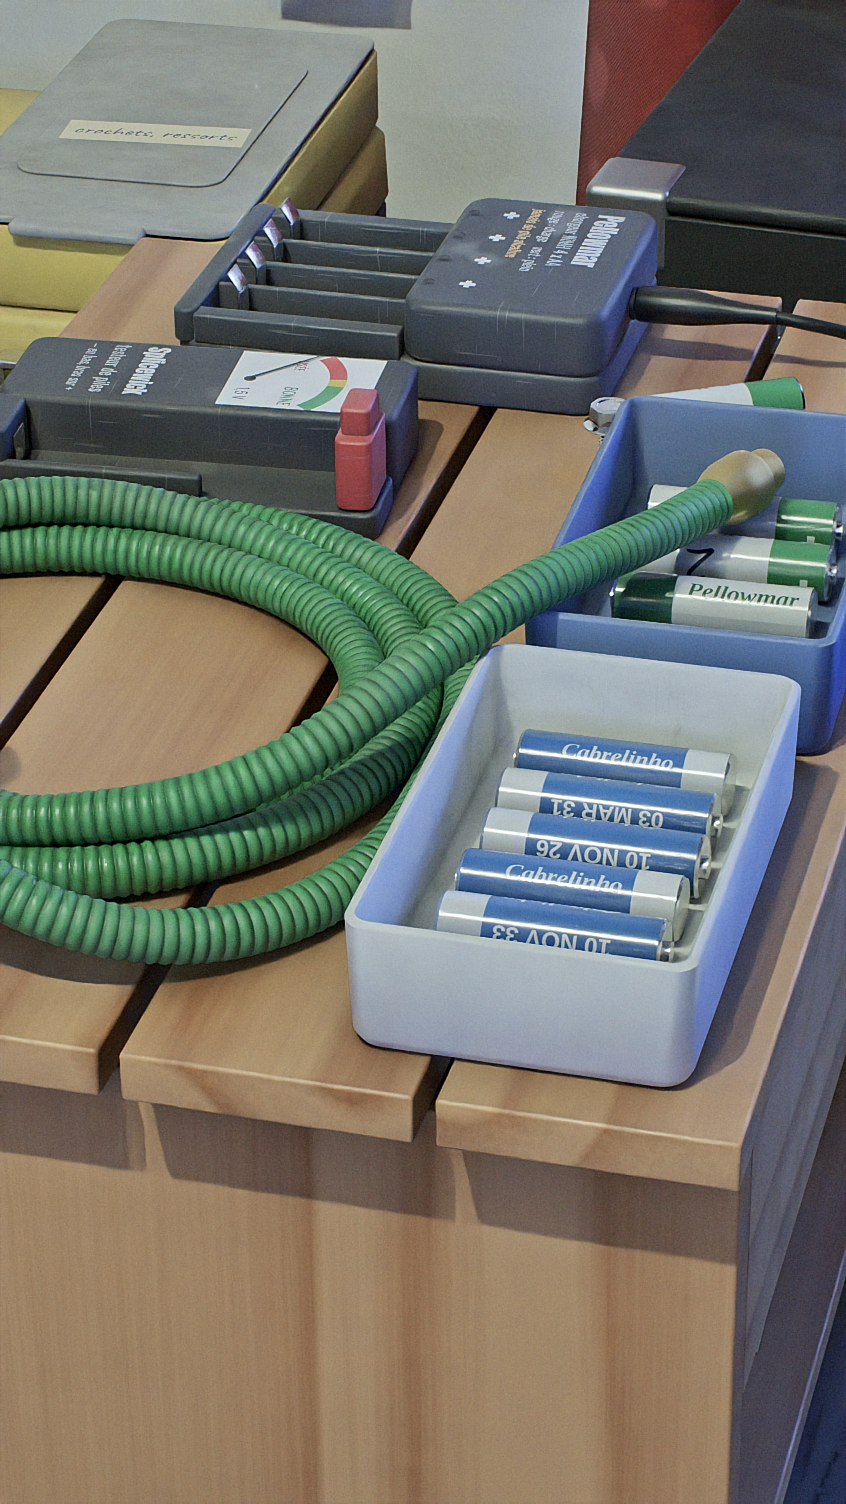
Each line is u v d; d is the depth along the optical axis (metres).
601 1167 0.779
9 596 0.975
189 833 0.850
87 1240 0.843
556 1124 0.777
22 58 1.819
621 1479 0.837
